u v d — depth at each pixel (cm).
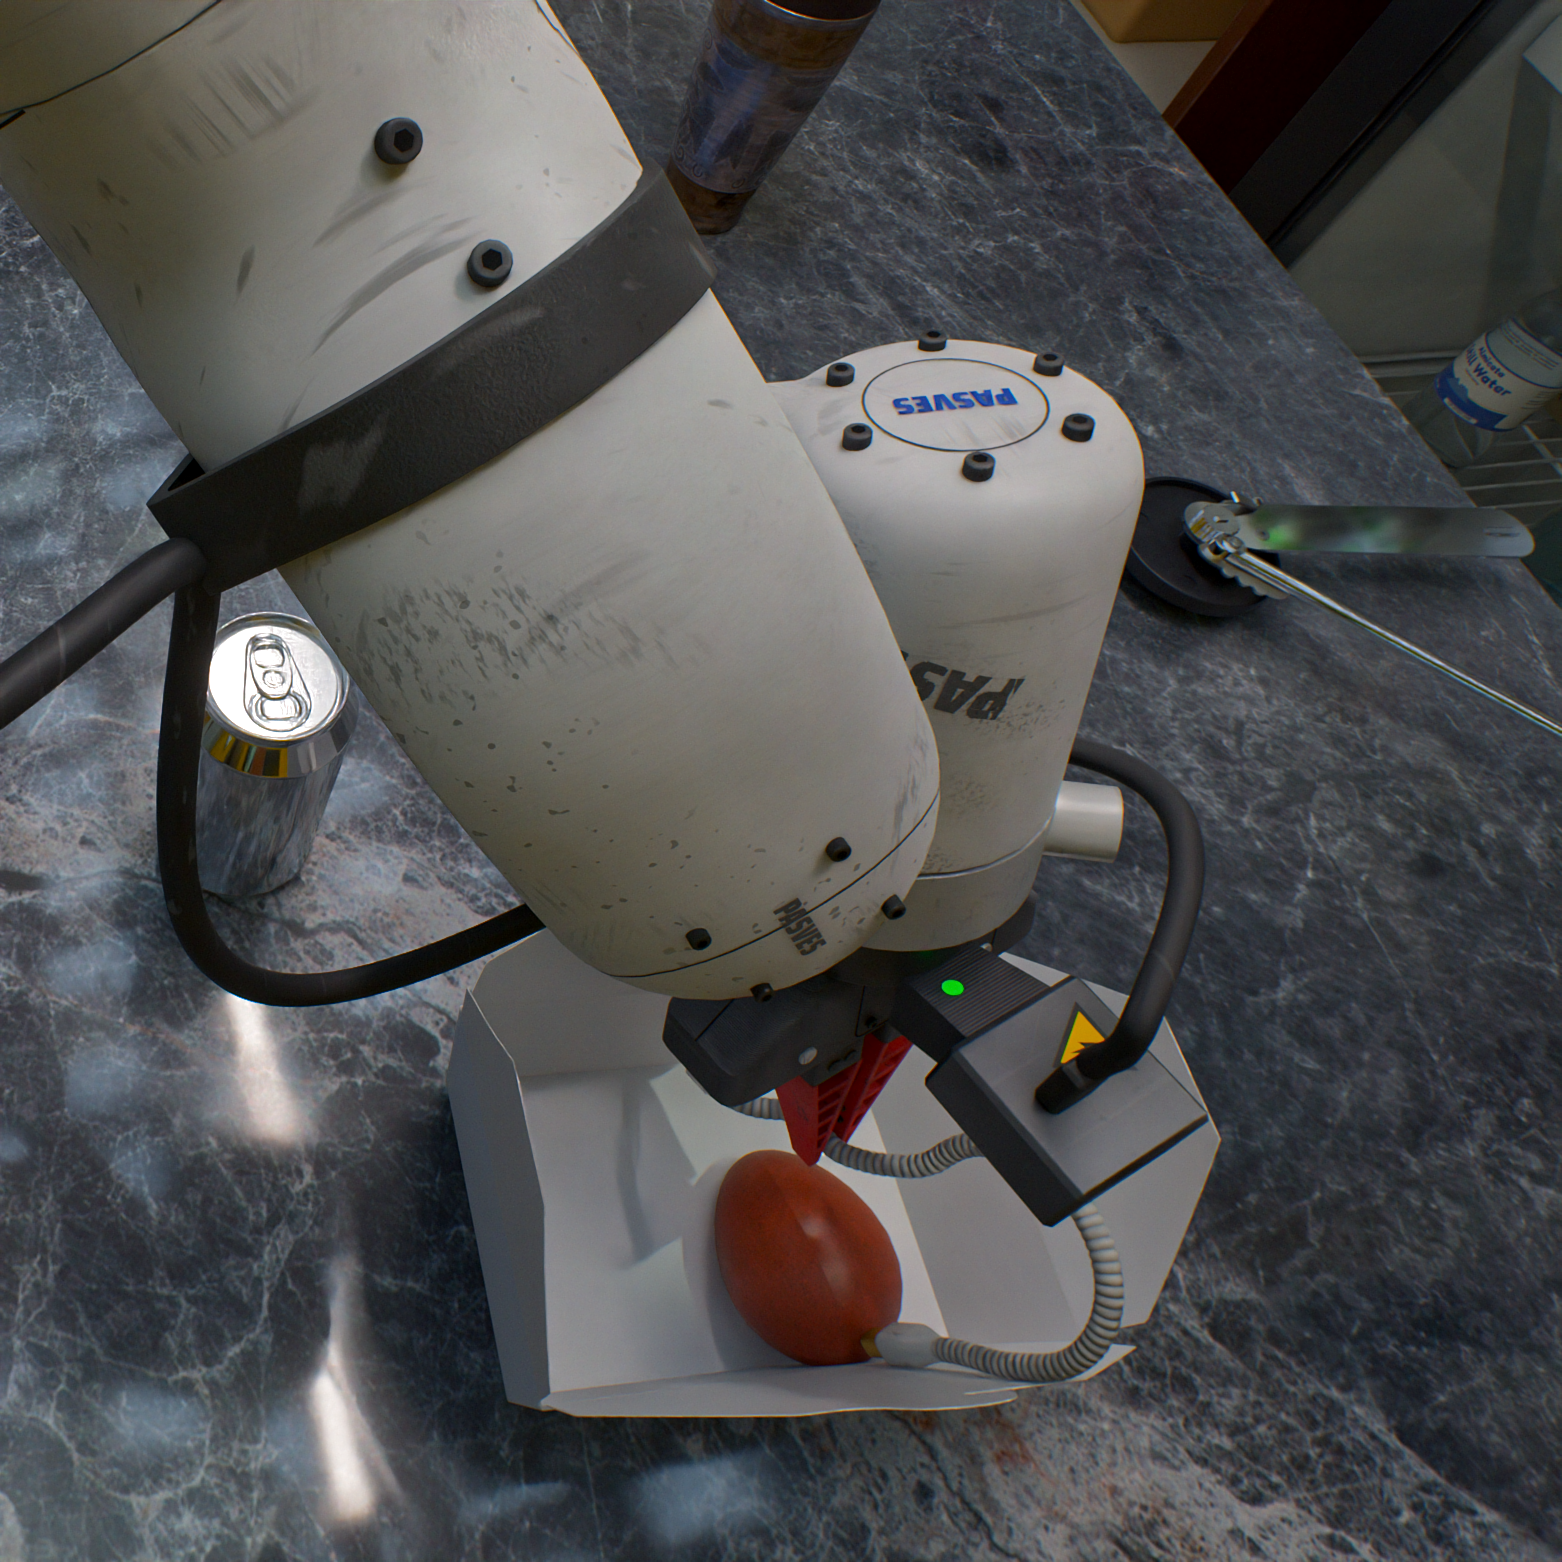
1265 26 117.4
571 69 21.6
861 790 24.2
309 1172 55.6
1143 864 67.2
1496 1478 54.5
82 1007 58.1
